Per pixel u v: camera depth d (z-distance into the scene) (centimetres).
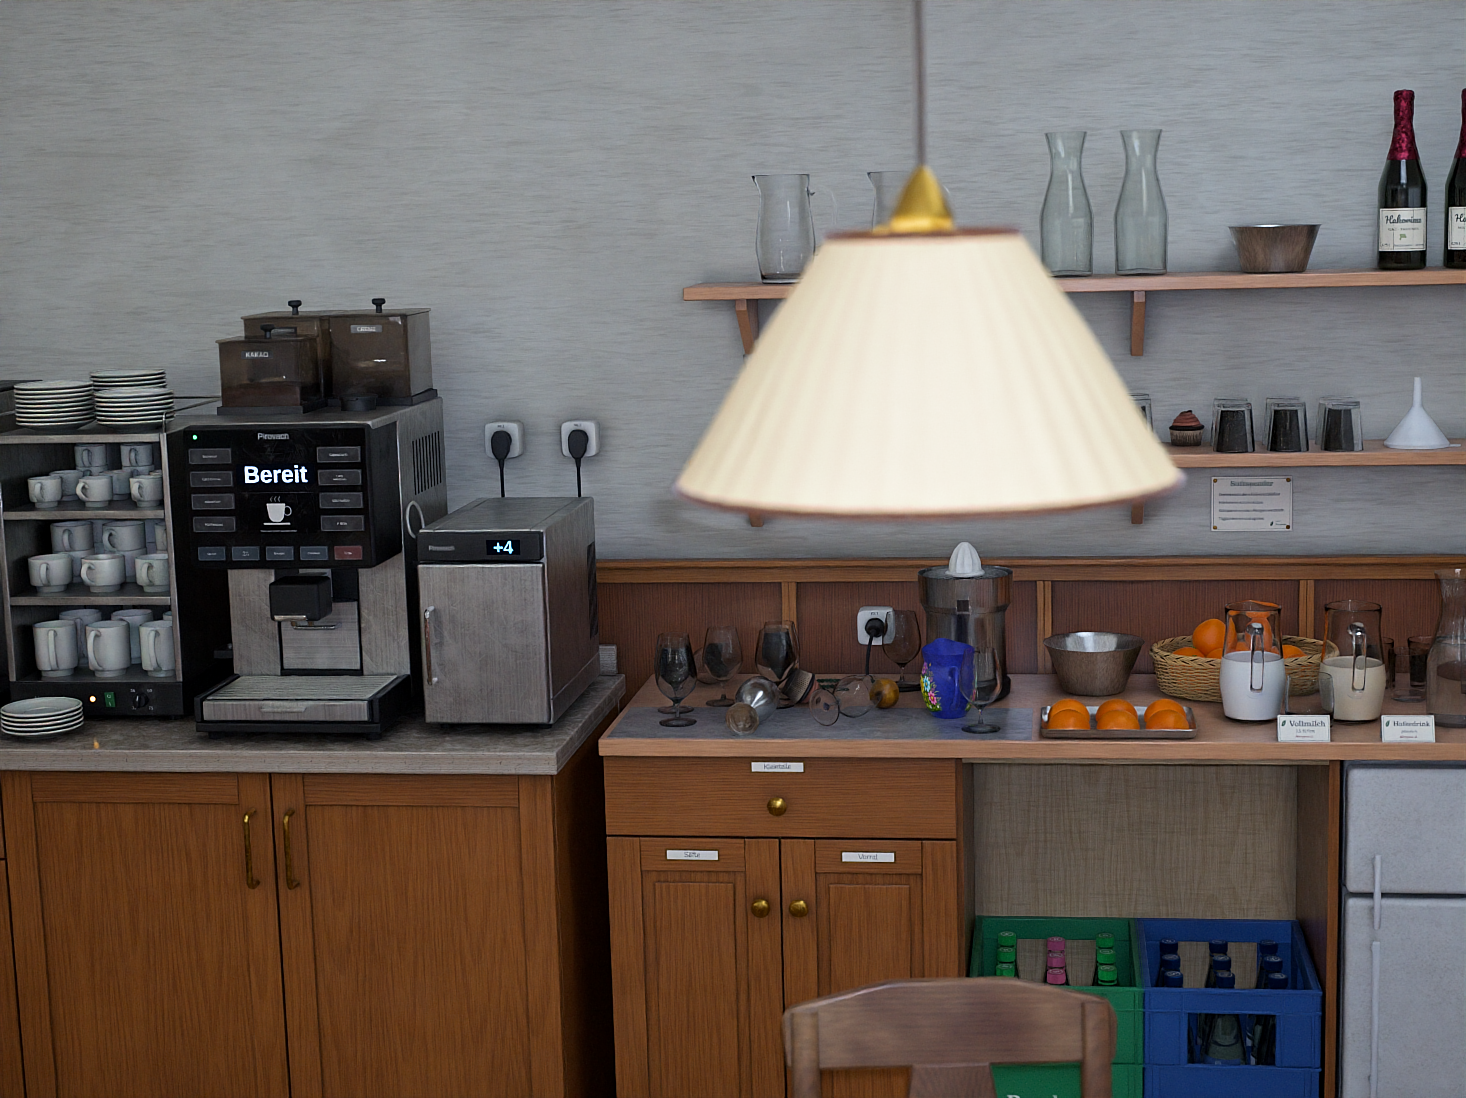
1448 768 379.8
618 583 450.4
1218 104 421.2
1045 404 150.0
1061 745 385.8
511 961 398.4
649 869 401.3
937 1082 261.9
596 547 450.5
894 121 429.7
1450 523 427.3
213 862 403.2
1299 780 431.5
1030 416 149.1
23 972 411.0
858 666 446.4
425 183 443.8
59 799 404.7
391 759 392.3
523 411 448.2
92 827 405.3
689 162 436.2
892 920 397.0
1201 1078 396.4
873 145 430.9
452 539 396.6
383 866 398.9
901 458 147.1
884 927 397.4
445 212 444.1
